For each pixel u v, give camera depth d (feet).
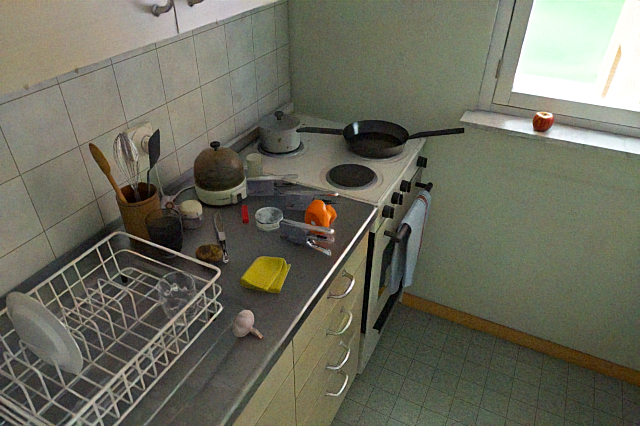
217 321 3.293
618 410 5.928
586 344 6.283
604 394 6.115
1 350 3.060
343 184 4.733
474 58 5.044
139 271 3.596
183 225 4.139
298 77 6.174
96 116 3.656
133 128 3.988
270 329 3.208
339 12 5.463
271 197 4.568
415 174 5.660
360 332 5.705
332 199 4.541
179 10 2.824
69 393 2.824
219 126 5.113
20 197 3.272
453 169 5.840
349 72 5.801
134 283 3.606
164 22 2.744
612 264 5.536
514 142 5.317
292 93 6.348
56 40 2.186
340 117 6.198
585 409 5.939
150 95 4.098
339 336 4.708
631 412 5.906
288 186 4.455
